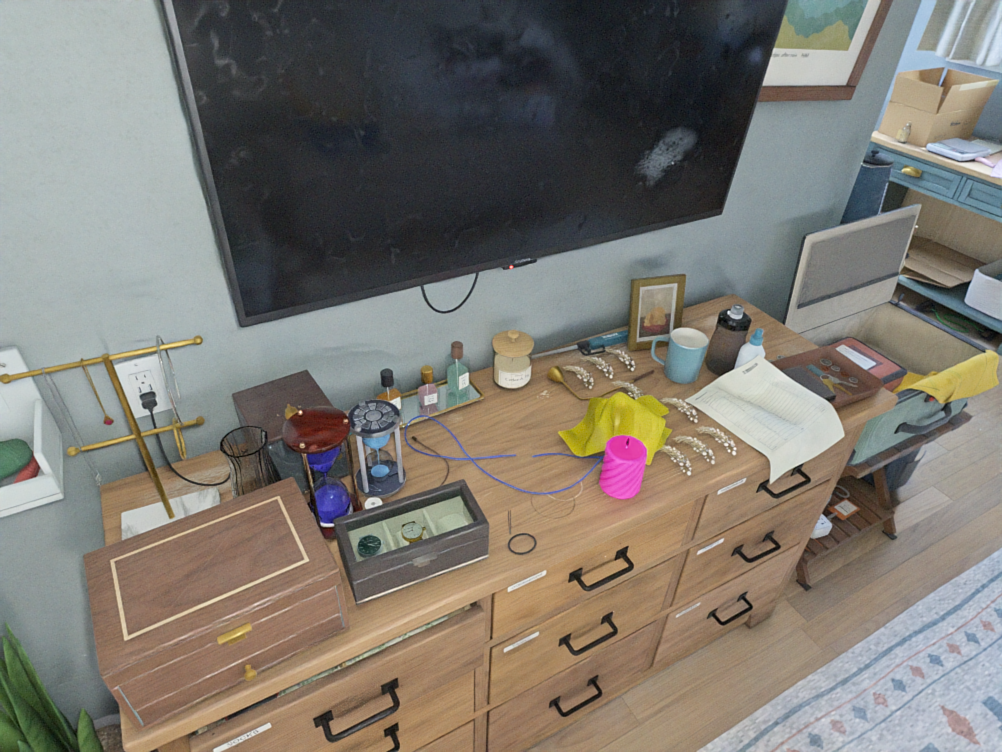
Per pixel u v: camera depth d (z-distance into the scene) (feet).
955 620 6.385
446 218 3.348
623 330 5.209
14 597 3.992
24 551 3.854
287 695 3.035
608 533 3.637
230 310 3.657
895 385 6.064
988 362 5.733
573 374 4.727
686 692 5.756
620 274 5.041
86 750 3.880
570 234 3.838
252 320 3.161
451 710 4.090
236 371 3.885
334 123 2.779
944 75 11.225
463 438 4.155
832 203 5.882
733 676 5.885
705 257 5.428
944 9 10.759
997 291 10.049
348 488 3.790
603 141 3.540
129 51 2.795
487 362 4.862
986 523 7.405
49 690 4.535
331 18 2.529
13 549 3.812
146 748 2.710
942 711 5.671
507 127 3.199
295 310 3.244
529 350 4.386
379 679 3.254
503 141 3.236
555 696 4.792
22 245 2.996
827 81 4.908
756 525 4.874
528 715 4.740
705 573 4.903
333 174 2.913
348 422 3.242
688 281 5.492
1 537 3.734
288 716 3.042
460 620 3.366
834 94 4.983
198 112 2.503
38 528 3.816
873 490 7.760
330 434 3.169
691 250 5.293
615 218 3.939
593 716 5.567
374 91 2.779
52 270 3.112
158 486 3.342
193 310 3.554
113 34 2.738
